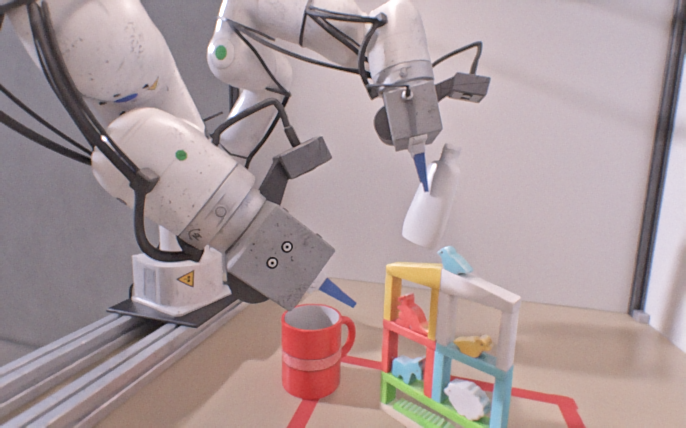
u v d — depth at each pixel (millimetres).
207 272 602
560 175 716
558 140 708
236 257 239
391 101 397
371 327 636
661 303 641
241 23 500
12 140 1753
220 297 632
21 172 1767
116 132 241
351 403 441
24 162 1751
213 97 1412
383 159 811
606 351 573
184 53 1421
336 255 876
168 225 265
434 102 389
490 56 721
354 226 852
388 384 423
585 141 696
